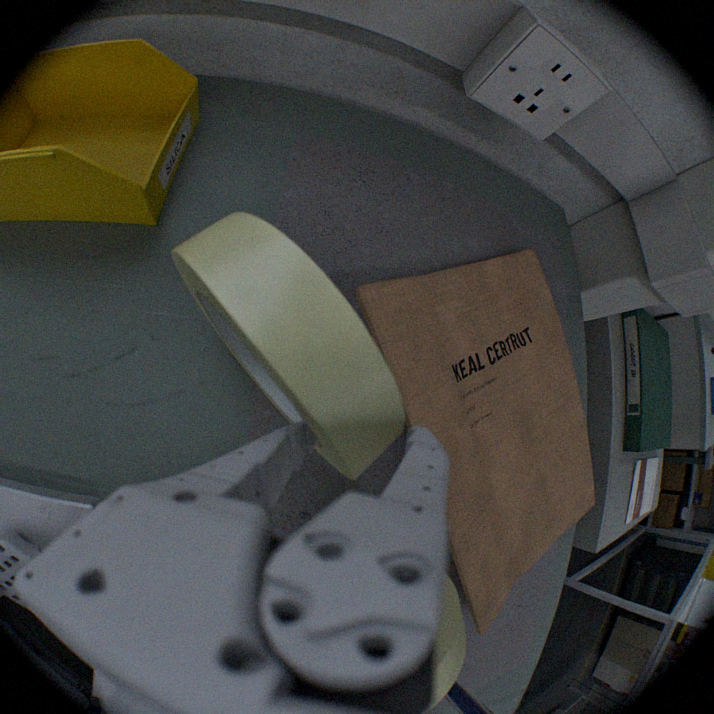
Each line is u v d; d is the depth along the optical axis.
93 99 0.127
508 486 0.227
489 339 0.233
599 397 0.485
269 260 0.073
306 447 0.107
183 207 0.171
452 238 0.242
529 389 0.247
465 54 0.158
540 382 0.249
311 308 0.072
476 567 0.187
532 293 0.253
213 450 0.164
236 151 0.187
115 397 0.146
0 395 0.114
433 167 0.249
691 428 0.521
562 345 0.257
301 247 0.195
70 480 0.129
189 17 0.130
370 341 0.078
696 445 0.496
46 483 0.121
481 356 0.228
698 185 0.181
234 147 0.187
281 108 0.204
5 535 0.086
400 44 0.173
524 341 0.248
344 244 0.206
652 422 0.463
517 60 0.130
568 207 0.350
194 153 0.176
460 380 0.219
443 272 0.225
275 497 0.083
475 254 0.249
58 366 0.134
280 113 0.203
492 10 0.113
